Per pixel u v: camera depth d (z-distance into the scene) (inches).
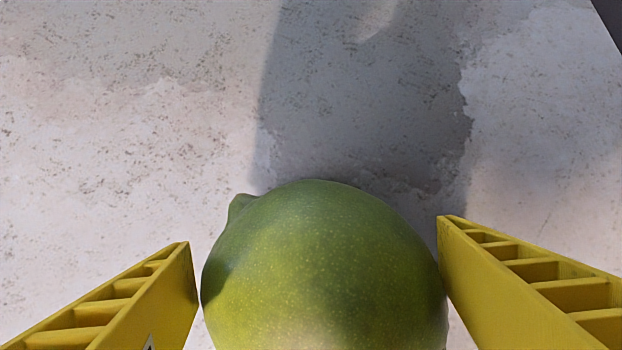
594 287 3.09
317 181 5.09
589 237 6.54
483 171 6.74
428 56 7.10
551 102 6.93
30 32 7.25
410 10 7.25
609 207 6.62
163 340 3.97
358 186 6.72
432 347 4.49
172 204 6.70
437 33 7.17
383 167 6.77
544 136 6.83
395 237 4.55
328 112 6.94
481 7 7.24
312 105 6.97
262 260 4.36
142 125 6.94
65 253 6.58
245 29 7.22
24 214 6.70
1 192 6.76
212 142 6.87
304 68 7.08
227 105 6.98
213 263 4.74
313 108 6.96
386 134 6.86
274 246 4.37
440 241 5.00
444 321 4.61
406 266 4.40
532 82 6.99
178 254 4.64
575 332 2.48
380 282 4.22
